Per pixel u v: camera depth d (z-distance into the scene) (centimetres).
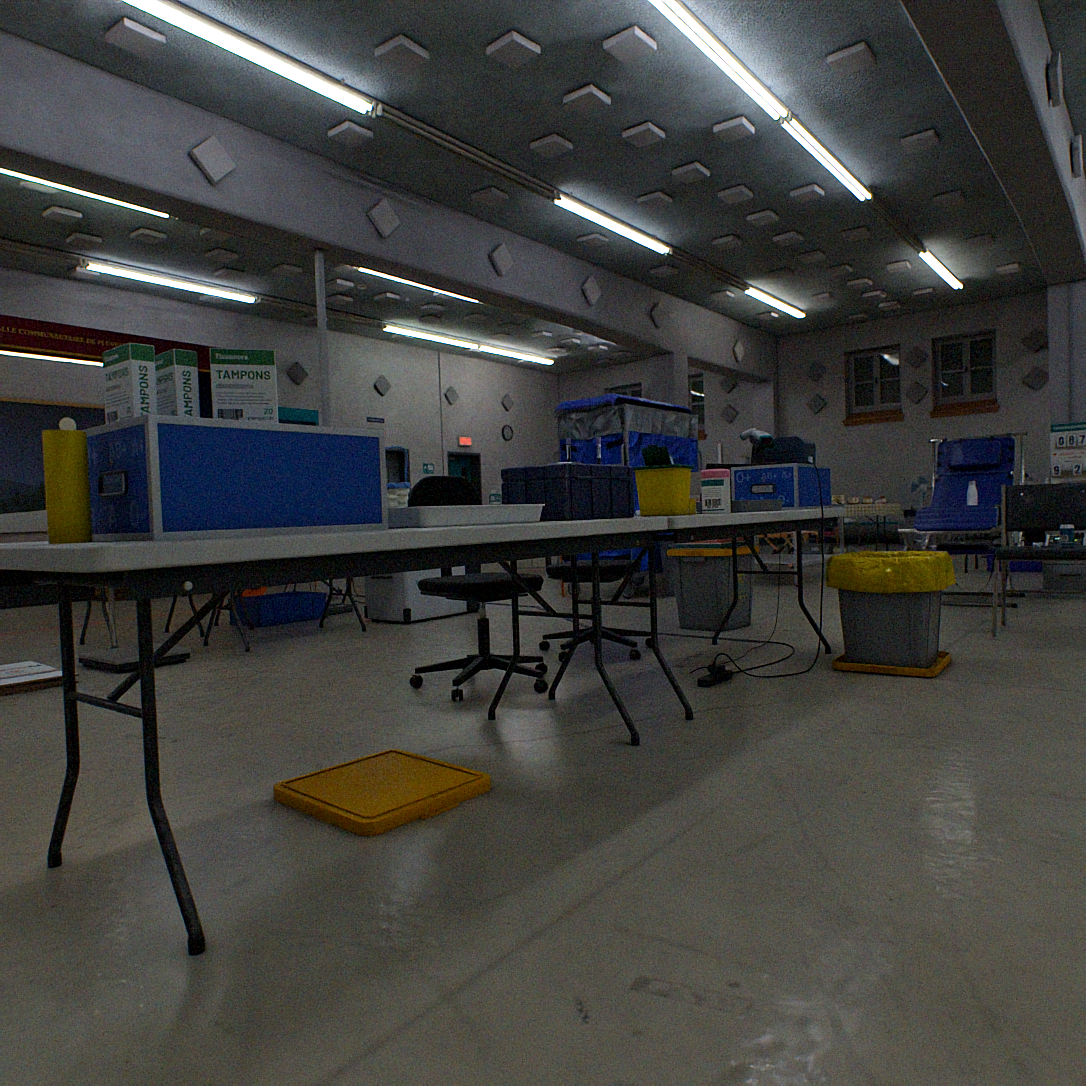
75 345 873.2
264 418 157.3
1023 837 177.9
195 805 217.3
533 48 570.4
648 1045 113.2
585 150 748.0
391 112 647.1
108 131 591.8
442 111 666.8
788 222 957.4
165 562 132.3
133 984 132.9
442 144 692.5
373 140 713.3
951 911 147.0
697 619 499.9
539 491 237.9
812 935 140.5
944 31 455.8
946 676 342.9
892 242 1045.0
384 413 1506.0
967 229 1005.0
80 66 576.8
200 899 162.4
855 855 171.8
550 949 139.0
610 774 230.6
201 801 220.3
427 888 163.6
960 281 1216.5
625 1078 106.8
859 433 1504.1
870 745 249.3
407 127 660.3
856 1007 120.0
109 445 146.0
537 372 1872.1
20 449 1026.7
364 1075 109.1
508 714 304.5
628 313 1159.1
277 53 563.4
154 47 552.2
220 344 1246.8
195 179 644.4
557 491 233.8
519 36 560.3
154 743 149.2
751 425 1636.1
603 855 176.4
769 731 268.8
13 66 543.3
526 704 319.5
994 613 429.1
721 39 578.6
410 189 822.2
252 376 156.5
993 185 866.7
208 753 266.6
